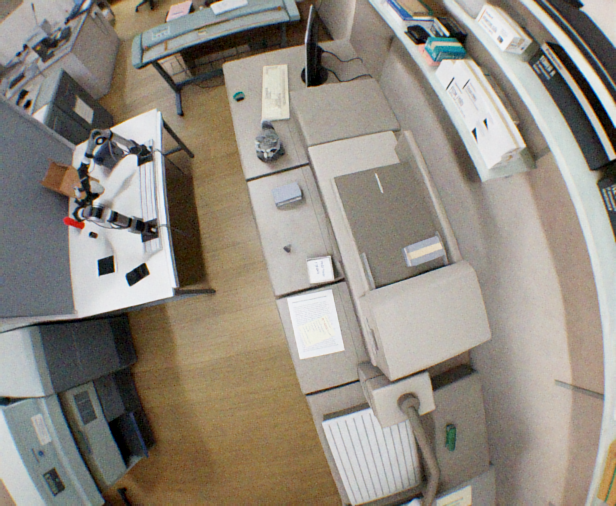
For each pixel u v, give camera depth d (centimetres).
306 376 111.0
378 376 89.6
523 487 101.9
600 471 31.5
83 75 209.6
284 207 123.9
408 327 77.3
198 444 190.7
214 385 201.3
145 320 210.0
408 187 96.0
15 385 89.9
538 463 92.8
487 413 156.1
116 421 164.1
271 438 193.3
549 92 50.9
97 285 138.6
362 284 99.9
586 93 39.6
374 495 101.9
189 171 233.3
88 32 195.1
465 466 91.9
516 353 121.0
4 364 91.8
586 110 41.3
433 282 80.3
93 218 96.7
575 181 46.6
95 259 141.4
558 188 76.5
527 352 111.2
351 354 112.7
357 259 91.1
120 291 138.1
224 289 215.2
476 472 90.8
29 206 109.0
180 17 160.8
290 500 180.8
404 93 169.5
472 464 91.9
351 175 96.7
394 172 97.0
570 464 67.2
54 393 104.3
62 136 154.2
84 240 143.5
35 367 95.8
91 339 152.6
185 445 190.1
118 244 143.0
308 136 113.9
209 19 161.4
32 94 136.9
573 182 46.6
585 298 71.3
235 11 162.3
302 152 128.7
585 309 71.5
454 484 90.1
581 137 46.4
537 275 99.0
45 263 117.8
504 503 120.1
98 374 146.5
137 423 176.0
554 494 71.1
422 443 69.2
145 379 200.6
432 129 154.2
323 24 262.9
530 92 51.0
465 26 86.9
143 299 137.5
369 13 125.1
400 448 103.6
